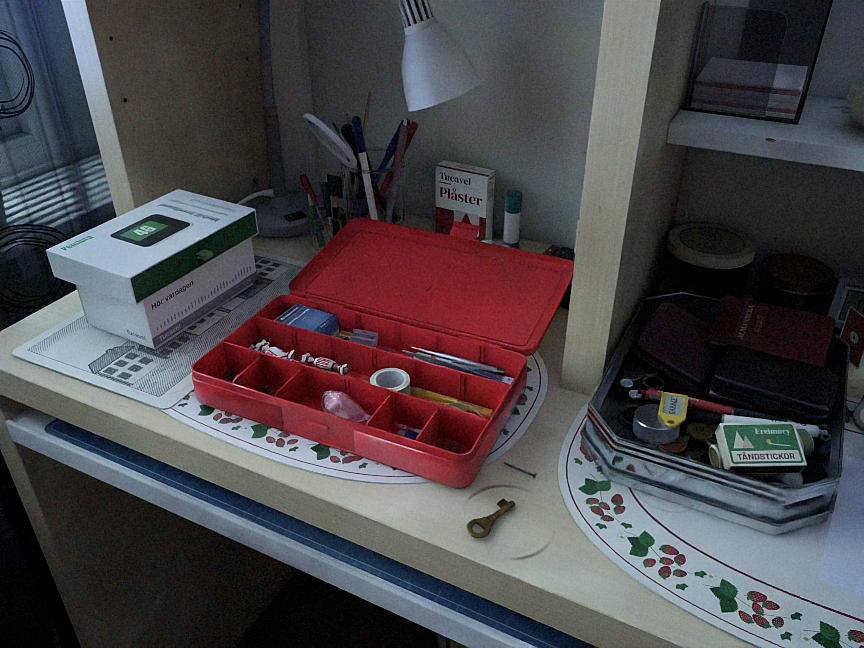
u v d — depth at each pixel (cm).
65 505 88.4
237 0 93.2
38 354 74.9
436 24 78.6
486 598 55.3
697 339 71.9
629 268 66.3
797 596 51.0
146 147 86.0
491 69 88.0
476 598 59.4
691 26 63.8
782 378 64.9
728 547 54.5
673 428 61.6
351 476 60.6
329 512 59.3
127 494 97.3
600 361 67.0
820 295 81.4
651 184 65.7
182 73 88.1
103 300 75.2
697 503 57.1
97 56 77.6
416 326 73.4
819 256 79.5
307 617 136.4
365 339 73.4
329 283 80.4
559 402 68.8
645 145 58.7
